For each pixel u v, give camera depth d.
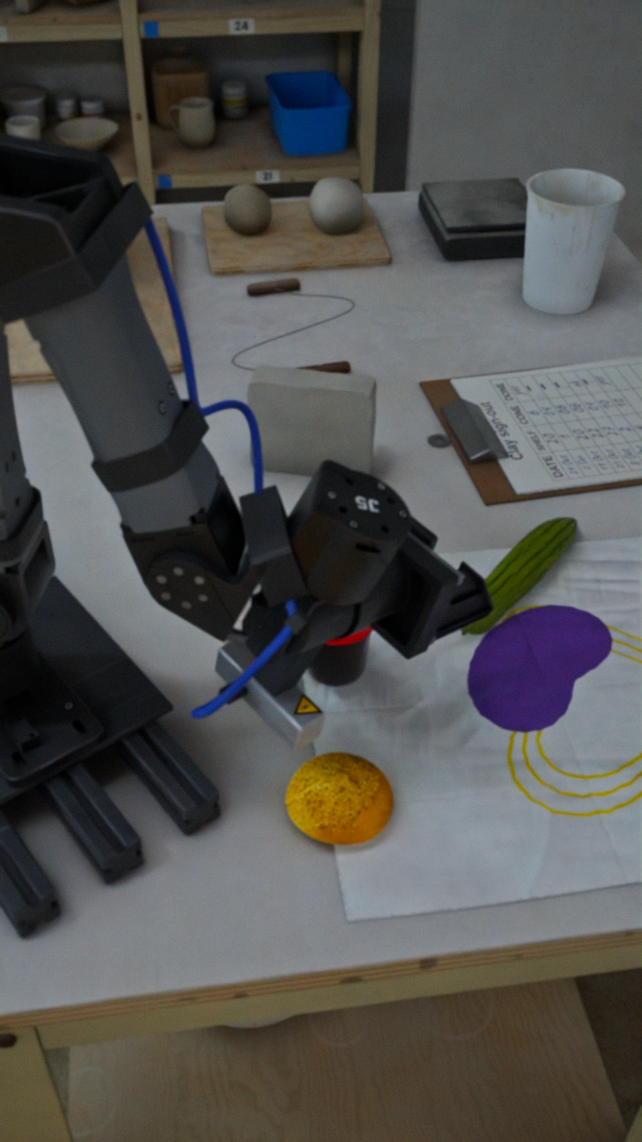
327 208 1.463
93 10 2.556
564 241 1.286
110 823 0.745
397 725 0.850
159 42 2.989
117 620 0.939
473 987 0.806
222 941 0.712
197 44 3.007
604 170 2.853
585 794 0.801
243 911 0.729
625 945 0.735
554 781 0.810
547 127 2.756
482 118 2.717
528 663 0.902
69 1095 1.249
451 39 2.585
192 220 1.560
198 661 0.903
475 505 1.063
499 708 0.864
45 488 1.080
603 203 1.335
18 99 2.921
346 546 0.646
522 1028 1.311
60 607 0.898
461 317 1.349
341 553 0.650
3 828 0.741
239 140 2.928
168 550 0.672
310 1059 1.281
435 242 1.510
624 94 2.730
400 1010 1.327
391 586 0.743
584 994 1.603
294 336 1.311
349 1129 1.223
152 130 2.980
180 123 2.849
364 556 0.650
